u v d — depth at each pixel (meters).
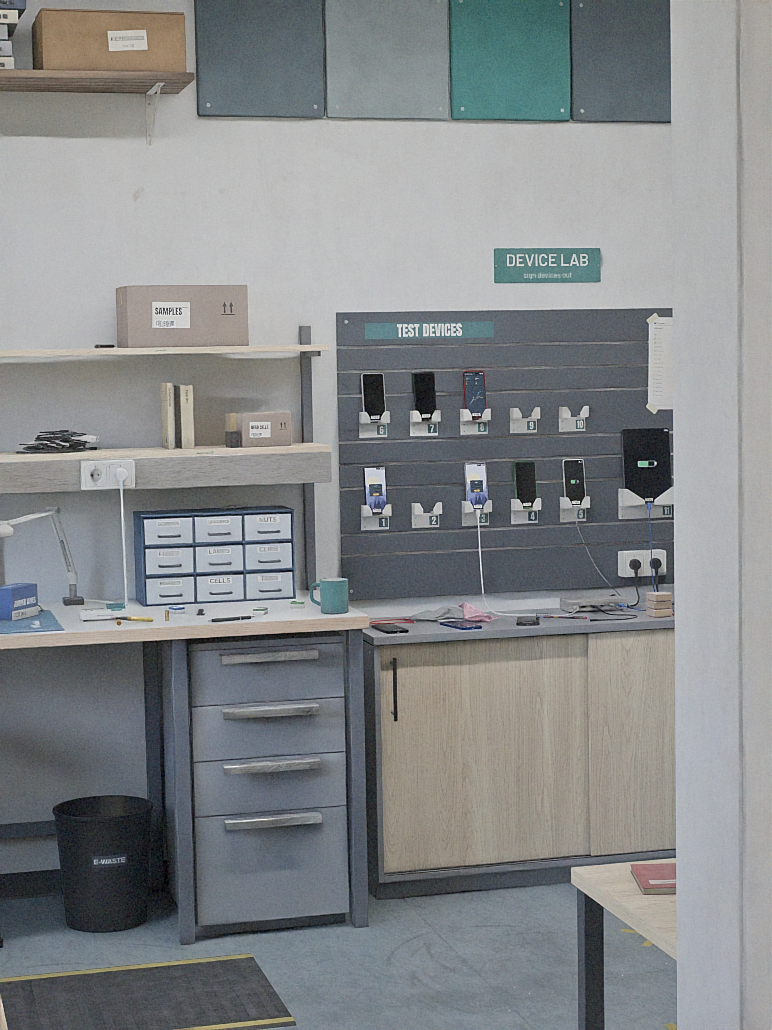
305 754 5.446
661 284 6.264
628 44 6.147
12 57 5.437
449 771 5.805
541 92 6.076
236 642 5.365
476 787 5.831
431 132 6.026
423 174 6.030
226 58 5.811
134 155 5.794
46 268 5.752
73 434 5.710
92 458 5.581
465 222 6.077
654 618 5.955
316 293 5.970
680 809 2.678
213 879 5.399
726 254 2.464
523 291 6.144
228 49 5.811
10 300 5.732
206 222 5.865
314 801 5.458
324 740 5.452
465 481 6.105
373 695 5.713
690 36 2.543
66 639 5.188
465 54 6.003
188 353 5.881
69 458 5.564
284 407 5.972
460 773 5.815
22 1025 4.729
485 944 5.327
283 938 5.416
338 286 5.987
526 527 6.193
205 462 5.668
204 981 5.040
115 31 5.480
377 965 5.161
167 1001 4.886
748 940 2.501
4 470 5.519
